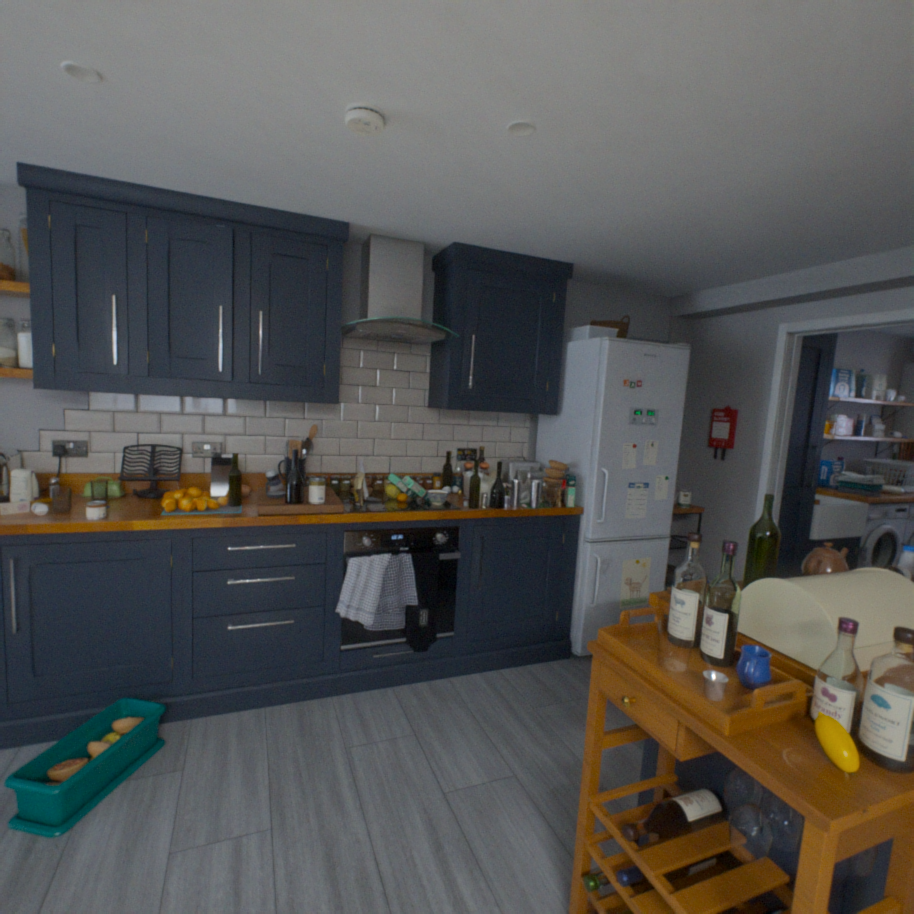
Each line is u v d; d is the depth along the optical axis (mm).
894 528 4117
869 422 4796
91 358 2223
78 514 2143
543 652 2953
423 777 2011
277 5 1131
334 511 2403
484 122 1555
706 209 2117
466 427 3273
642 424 2922
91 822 1720
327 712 2386
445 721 2370
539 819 1839
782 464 3281
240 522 2247
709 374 3708
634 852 1219
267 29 1208
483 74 1328
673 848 1219
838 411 4612
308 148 1785
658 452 2995
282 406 2846
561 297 3039
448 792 1943
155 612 2190
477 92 1407
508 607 2859
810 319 3045
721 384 3613
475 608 2771
